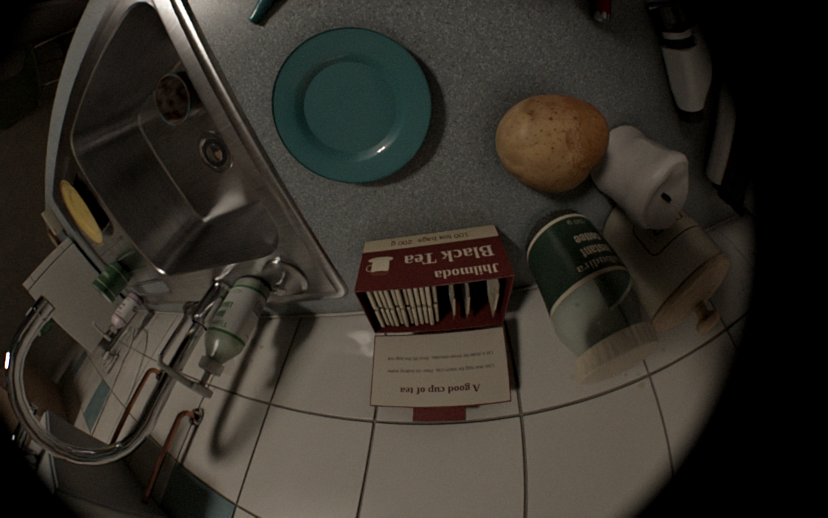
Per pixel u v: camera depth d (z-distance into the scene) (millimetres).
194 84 170
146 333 536
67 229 473
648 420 72
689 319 95
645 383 98
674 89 69
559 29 98
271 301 366
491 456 138
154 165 428
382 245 243
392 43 130
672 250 91
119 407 315
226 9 128
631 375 114
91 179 291
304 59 145
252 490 166
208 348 251
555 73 120
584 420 117
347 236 257
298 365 306
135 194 383
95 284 393
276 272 304
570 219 163
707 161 83
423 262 207
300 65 149
